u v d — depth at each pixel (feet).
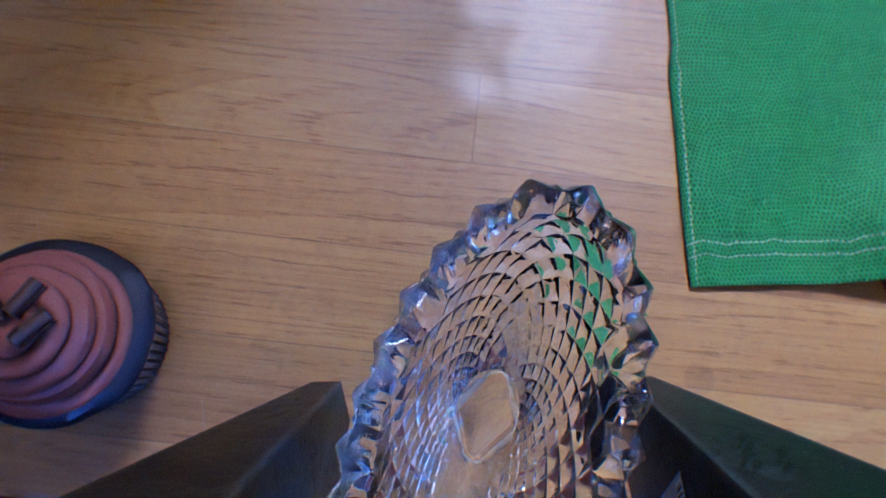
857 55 0.991
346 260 0.889
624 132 0.956
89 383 0.711
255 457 0.239
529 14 0.990
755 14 1.002
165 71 0.935
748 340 0.897
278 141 0.921
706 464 0.228
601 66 0.978
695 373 0.882
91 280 0.710
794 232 0.926
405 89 0.951
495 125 0.946
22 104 0.912
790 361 0.894
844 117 0.970
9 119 0.906
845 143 0.959
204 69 0.939
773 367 0.890
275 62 0.948
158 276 0.869
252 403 0.840
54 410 0.706
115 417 0.827
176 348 0.850
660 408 0.292
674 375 0.880
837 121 0.969
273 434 0.268
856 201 0.927
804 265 0.915
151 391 0.836
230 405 0.838
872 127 0.961
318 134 0.927
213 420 0.833
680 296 0.905
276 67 0.947
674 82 0.969
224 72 0.940
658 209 0.932
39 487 0.803
